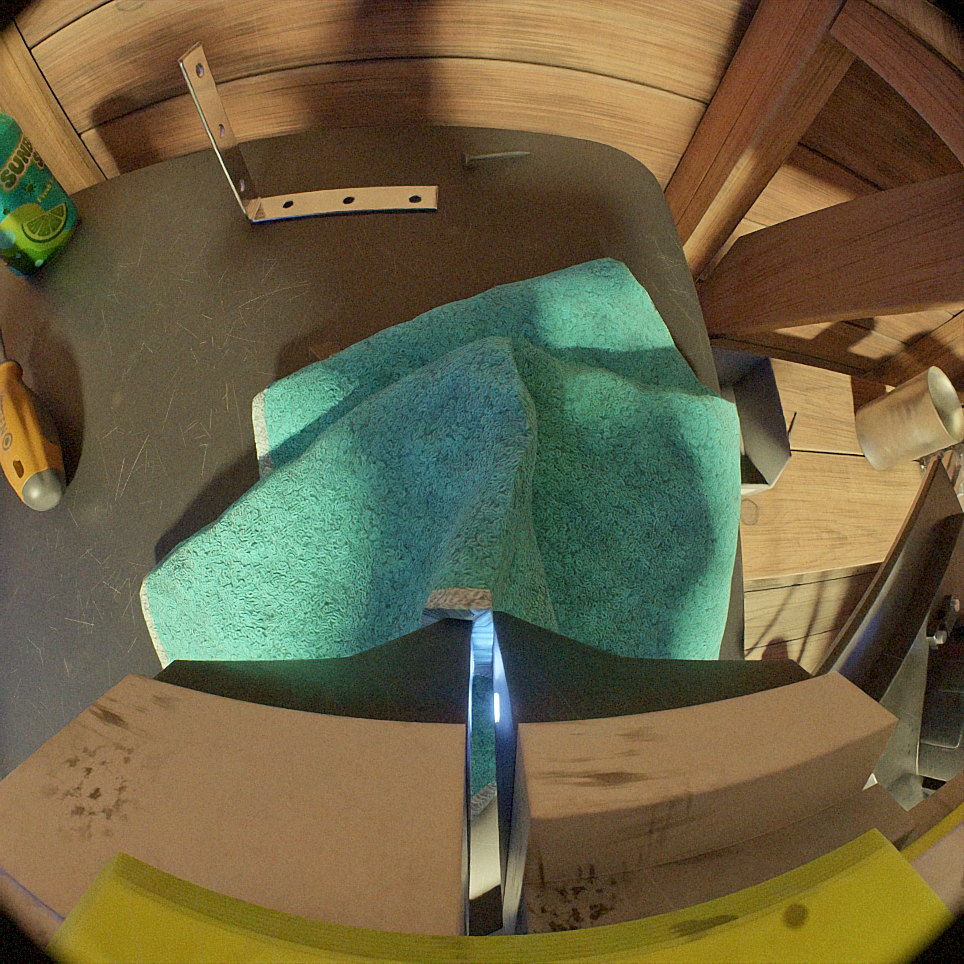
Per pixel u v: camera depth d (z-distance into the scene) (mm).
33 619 120
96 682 118
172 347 159
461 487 113
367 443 124
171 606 119
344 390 139
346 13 191
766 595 897
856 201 174
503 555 89
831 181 295
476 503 97
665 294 185
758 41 167
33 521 131
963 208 97
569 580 130
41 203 136
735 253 323
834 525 421
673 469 128
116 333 159
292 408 137
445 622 82
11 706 105
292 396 136
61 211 156
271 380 158
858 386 483
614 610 130
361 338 166
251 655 116
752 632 871
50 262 169
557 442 134
